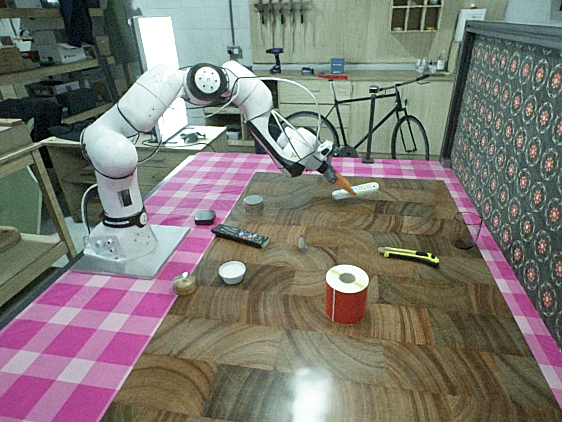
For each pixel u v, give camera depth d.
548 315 0.832
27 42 4.669
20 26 4.583
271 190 1.520
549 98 0.883
